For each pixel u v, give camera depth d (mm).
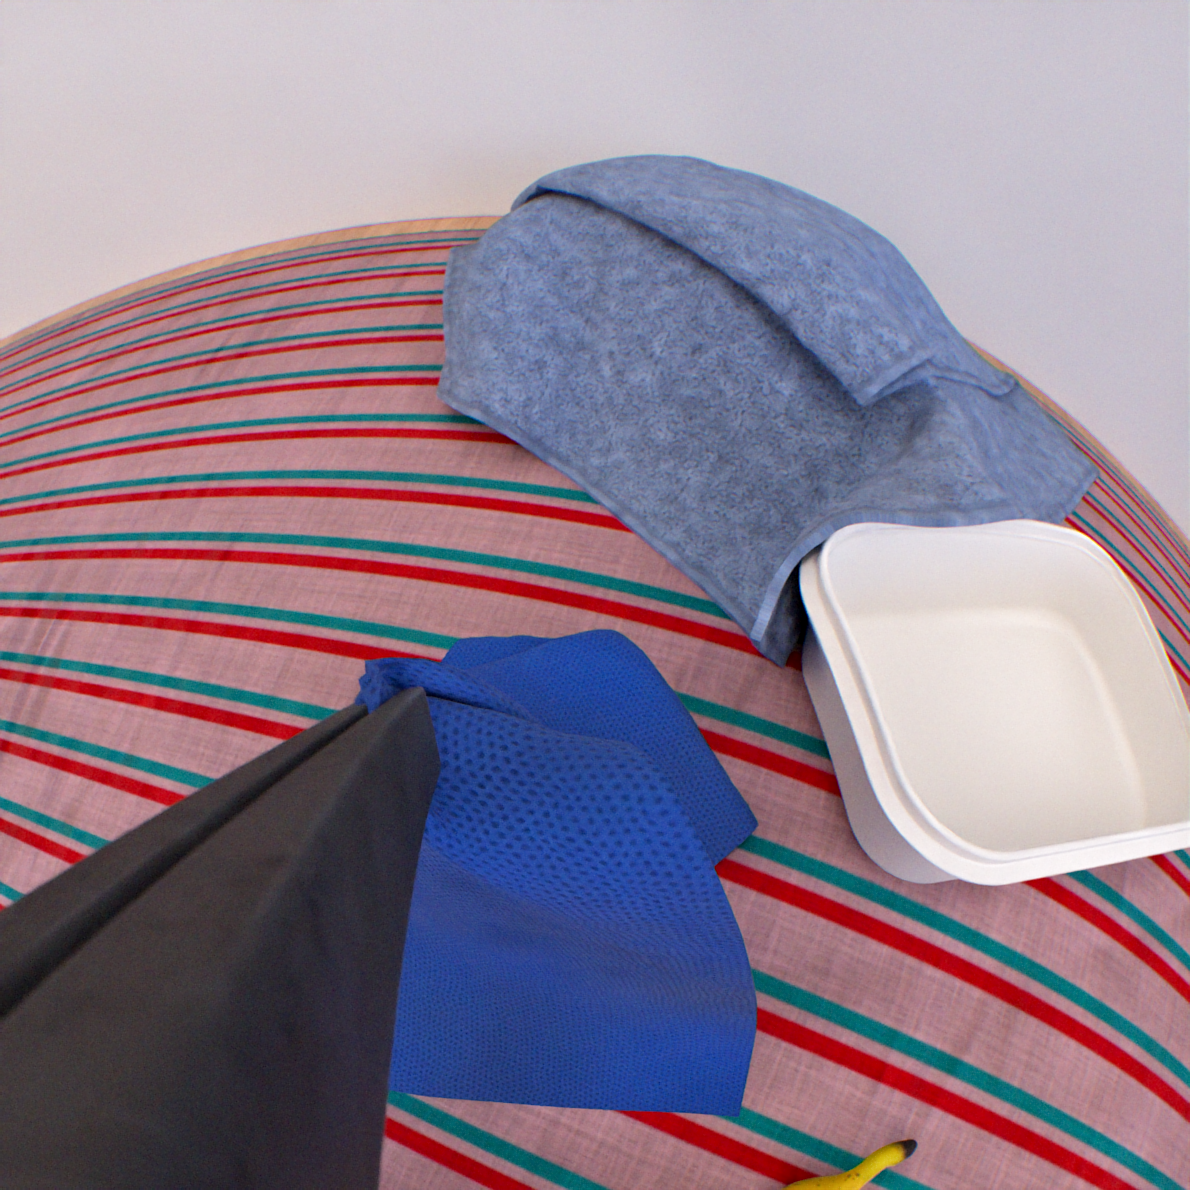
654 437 232
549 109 133
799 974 215
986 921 187
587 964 176
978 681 188
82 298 487
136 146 218
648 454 239
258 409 344
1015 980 180
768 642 196
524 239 190
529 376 235
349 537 305
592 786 91
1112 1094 152
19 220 316
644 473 243
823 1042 210
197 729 326
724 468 222
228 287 389
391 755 74
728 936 112
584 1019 223
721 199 111
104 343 442
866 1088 202
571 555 261
